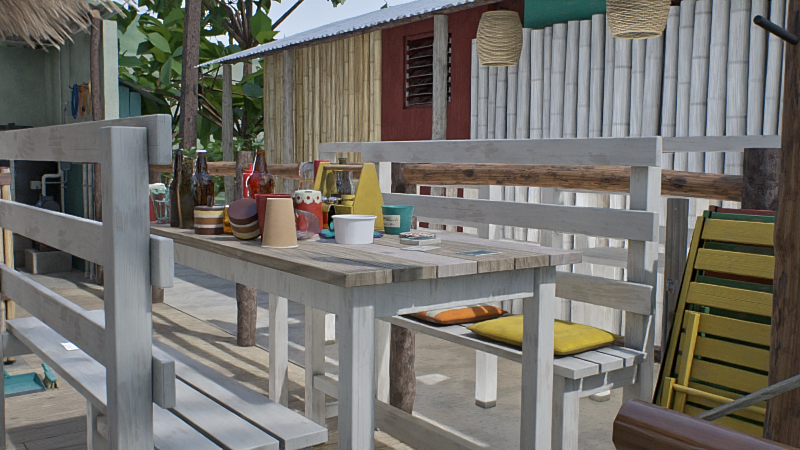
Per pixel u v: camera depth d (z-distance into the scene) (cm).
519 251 179.3
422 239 191.4
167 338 477.8
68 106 748.5
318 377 295.3
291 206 183.0
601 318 357.3
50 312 181.7
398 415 252.9
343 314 151.4
